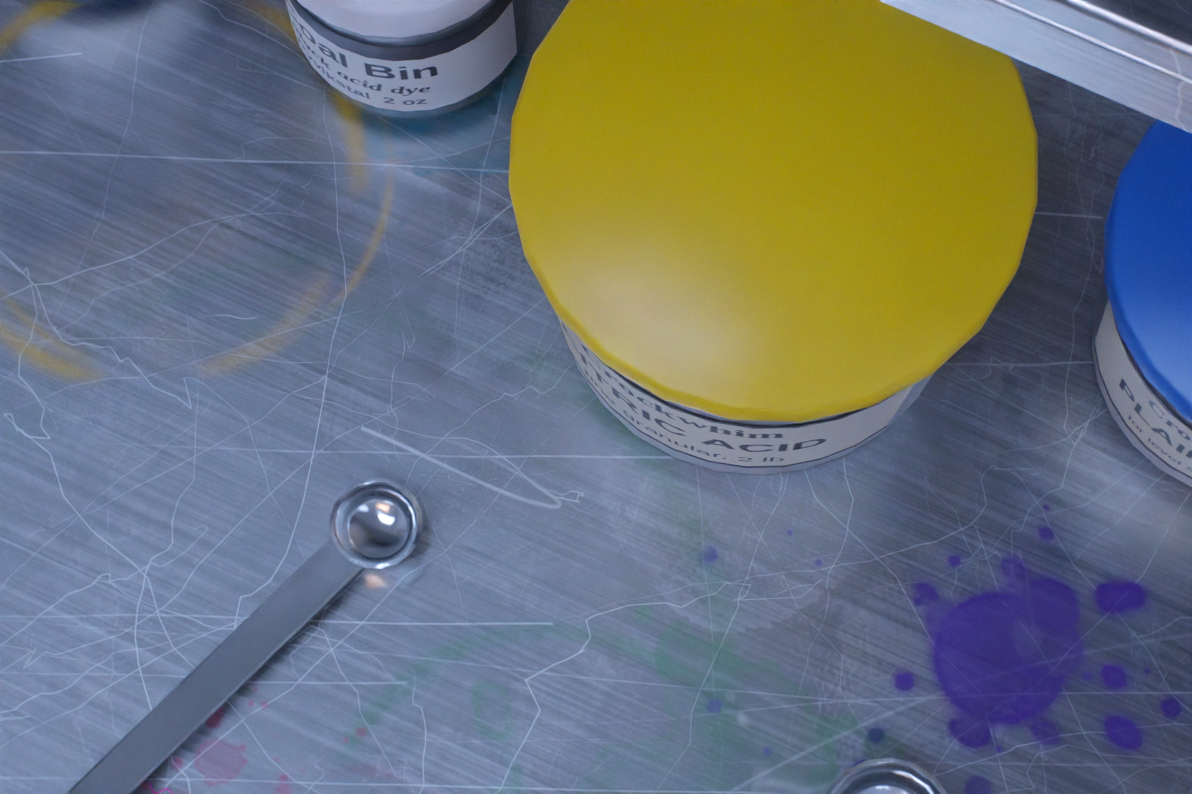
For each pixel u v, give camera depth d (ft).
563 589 2.806
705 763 2.767
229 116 2.917
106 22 2.941
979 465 2.830
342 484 2.831
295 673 2.790
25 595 2.809
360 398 2.850
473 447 2.838
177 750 2.774
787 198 2.509
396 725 2.778
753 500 2.824
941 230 2.501
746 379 2.473
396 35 2.670
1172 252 2.563
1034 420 2.839
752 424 2.577
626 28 2.545
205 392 2.853
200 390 2.854
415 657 2.792
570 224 2.505
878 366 2.474
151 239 2.889
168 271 2.881
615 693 2.783
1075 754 2.765
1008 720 2.772
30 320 2.871
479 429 2.842
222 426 2.845
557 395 2.849
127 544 2.819
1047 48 1.823
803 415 2.472
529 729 2.776
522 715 2.779
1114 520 2.816
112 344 2.865
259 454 2.839
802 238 2.500
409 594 2.806
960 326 2.482
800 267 2.495
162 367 2.859
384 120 2.915
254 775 2.768
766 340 2.480
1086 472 2.827
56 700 2.786
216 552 2.817
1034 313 2.864
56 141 2.913
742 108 2.527
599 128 2.524
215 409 2.849
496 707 2.781
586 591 2.805
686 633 2.795
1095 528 2.815
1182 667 2.783
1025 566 2.807
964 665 2.784
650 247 2.500
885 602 2.800
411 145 2.909
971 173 2.512
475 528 2.820
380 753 2.772
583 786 2.763
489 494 2.828
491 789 2.763
